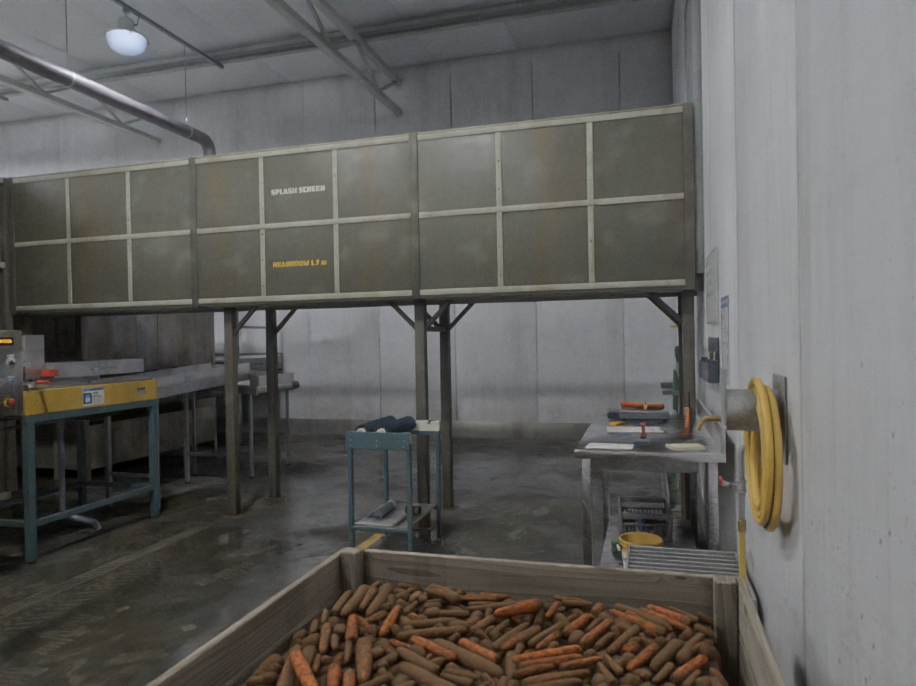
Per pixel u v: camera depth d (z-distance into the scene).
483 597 1.875
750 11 2.329
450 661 1.538
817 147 1.455
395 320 9.821
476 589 2.027
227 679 1.530
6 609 3.617
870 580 1.149
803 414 1.628
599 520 5.146
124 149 11.119
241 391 7.009
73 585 3.964
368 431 4.322
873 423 1.120
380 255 4.931
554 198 4.569
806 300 1.578
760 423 1.803
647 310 8.830
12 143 11.782
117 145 11.157
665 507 4.200
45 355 7.119
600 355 9.007
